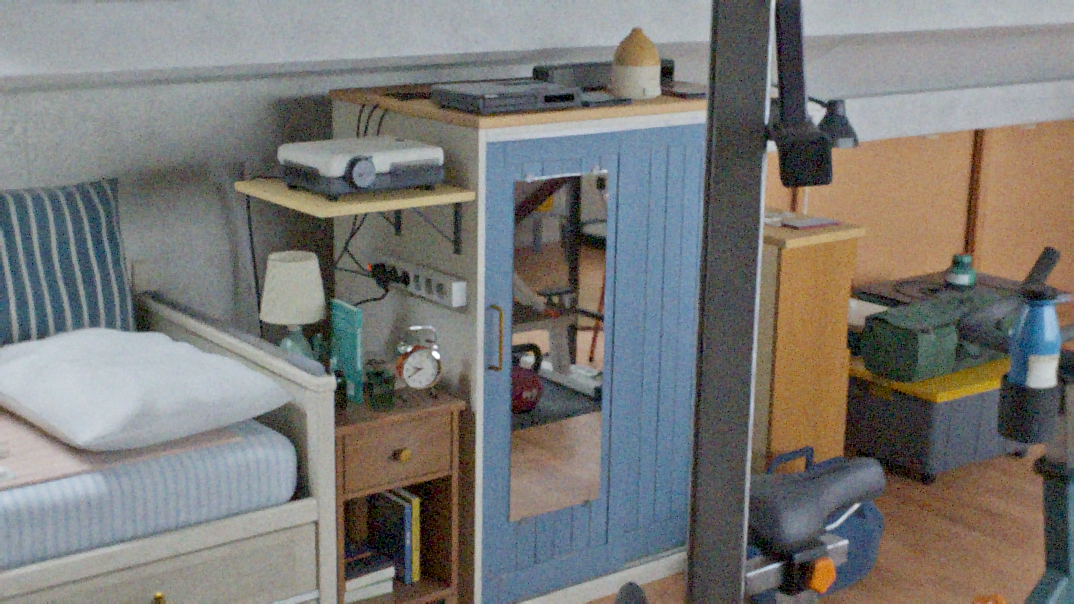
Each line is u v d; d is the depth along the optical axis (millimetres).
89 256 3632
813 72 5484
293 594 3232
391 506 3586
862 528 3949
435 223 3528
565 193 3542
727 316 1565
